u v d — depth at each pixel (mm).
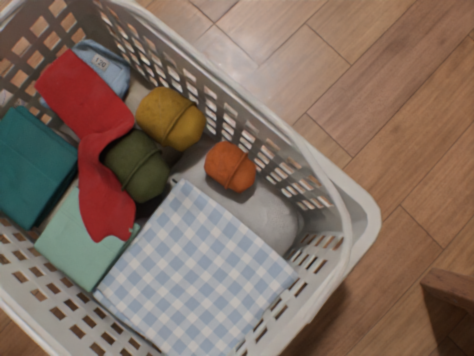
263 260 583
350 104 765
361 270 746
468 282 597
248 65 771
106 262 568
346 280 745
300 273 575
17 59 561
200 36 775
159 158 568
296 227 633
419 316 740
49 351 464
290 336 475
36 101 657
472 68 768
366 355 736
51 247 571
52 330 488
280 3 778
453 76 767
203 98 587
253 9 777
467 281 602
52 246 571
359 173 757
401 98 765
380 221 483
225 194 604
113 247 570
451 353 735
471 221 750
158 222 589
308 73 769
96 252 570
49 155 577
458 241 748
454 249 747
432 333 737
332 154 759
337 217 582
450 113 763
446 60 769
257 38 774
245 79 769
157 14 778
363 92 766
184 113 556
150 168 552
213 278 585
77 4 580
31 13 524
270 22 776
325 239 590
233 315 581
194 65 496
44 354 740
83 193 574
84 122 578
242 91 482
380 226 482
